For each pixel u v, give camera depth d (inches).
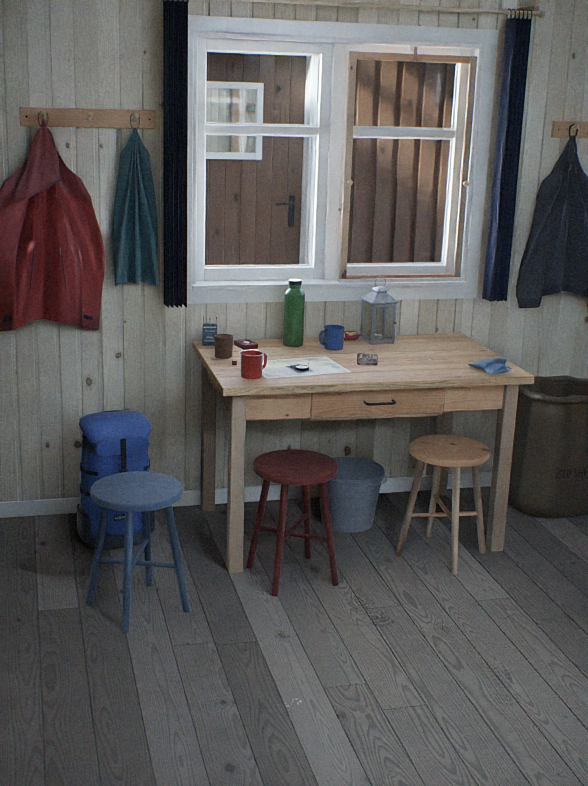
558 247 181.70
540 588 156.61
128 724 120.52
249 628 142.30
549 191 177.12
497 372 159.14
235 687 128.52
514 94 169.56
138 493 139.81
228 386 148.43
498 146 172.50
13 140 158.50
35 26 154.81
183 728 120.14
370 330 173.84
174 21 155.20
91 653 134.87
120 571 157.16
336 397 154.51
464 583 157.19
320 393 153.72
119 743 117.07
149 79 160.79
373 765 114.84
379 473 176.36
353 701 126.49
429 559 164.66
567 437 177.54
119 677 129.77
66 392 171.31
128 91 160.54
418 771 114.11
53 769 112.35
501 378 157.94
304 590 153.34
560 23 174.09
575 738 120.84
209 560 161.71
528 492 180.29
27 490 174.35
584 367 193.55
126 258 165.13
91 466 159.81
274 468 150.38
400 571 160.30
